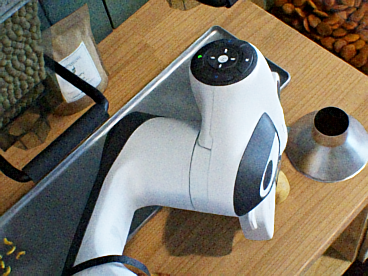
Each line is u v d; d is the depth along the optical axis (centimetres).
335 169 93.8
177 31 111.7
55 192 99.1
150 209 95.9
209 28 109.2
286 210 93.7
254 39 109.0
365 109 100.1
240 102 63.9
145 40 111.6
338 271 166.9
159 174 65.3
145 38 111.8
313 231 91.7
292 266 89.6
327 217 92.5
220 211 65.6
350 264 167.7
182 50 109.6
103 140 102.6
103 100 60.9
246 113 64.4
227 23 111.3
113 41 112.3
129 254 93.2
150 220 95.4
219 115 63.8
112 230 60.9
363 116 99.6
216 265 91.0
